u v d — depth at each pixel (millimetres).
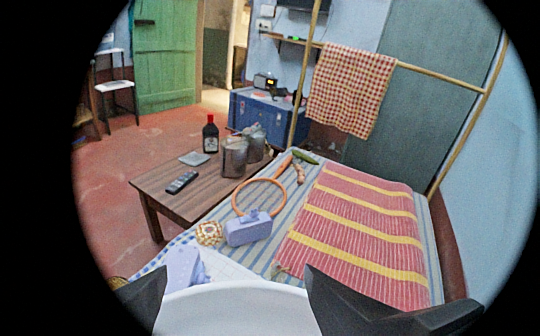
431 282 597
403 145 1180
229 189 923
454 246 736
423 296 521
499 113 727
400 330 52
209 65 3775
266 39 2164
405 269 600
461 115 1004
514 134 597
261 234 611
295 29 2015
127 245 957
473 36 845
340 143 2325
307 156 1079
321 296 92
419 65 992
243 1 3316
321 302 91
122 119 2076
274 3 1979
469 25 833
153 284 77
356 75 956
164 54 2189
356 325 68
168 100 2481
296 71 2187
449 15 851
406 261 625
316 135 2397
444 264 750
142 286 70
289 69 2206
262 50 2230
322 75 1016
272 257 579
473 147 867
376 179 1070
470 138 922
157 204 844
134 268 871
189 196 831
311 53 2056
